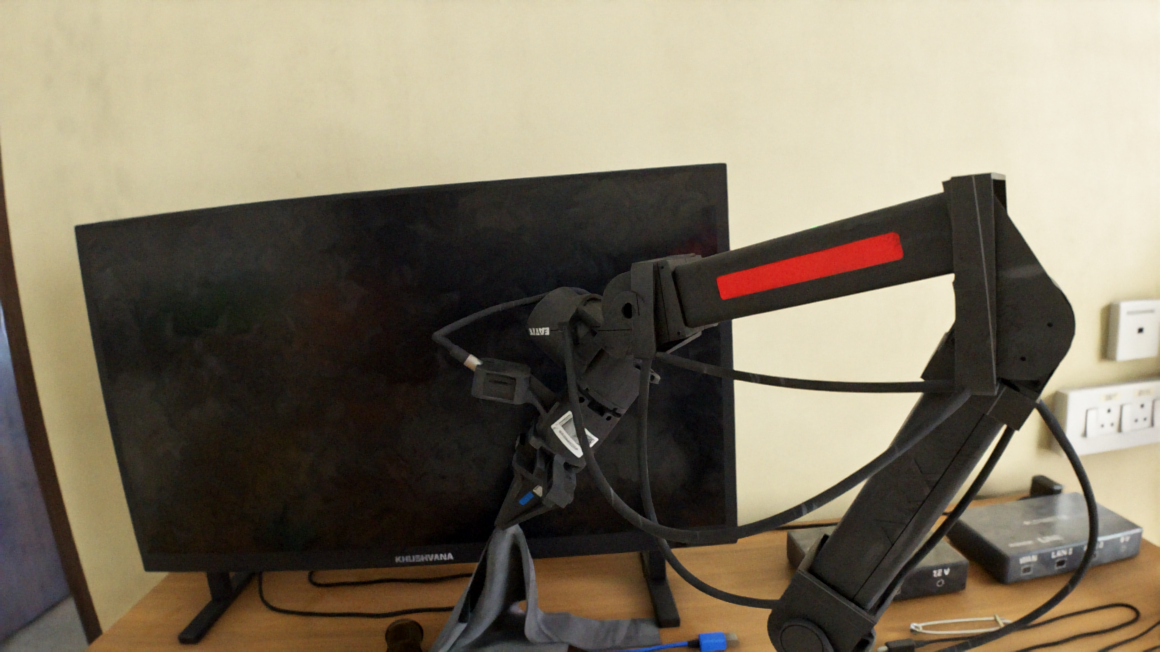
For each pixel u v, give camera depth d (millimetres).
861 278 365
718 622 620
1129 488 835
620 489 668
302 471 665
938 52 733
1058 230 770
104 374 647
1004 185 361
